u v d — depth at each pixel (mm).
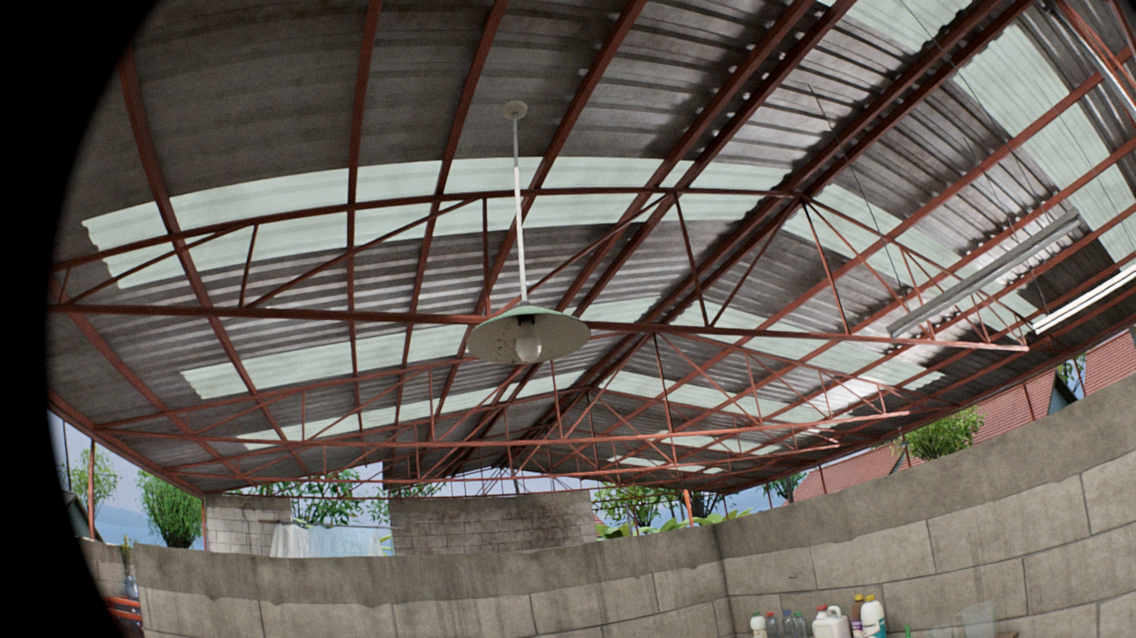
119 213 1664
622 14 2134
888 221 4852
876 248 5105
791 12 2340
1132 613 829
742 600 2458
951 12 2572
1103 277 5121
